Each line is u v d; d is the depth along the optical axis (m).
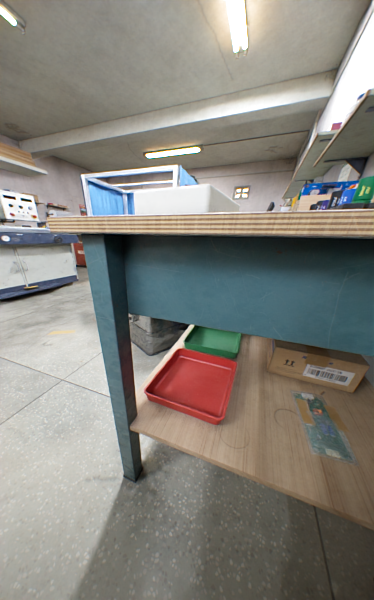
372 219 0.122
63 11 1.489
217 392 0.484
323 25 1.547
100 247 0.232
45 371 0.895
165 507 0.452
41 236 1.865
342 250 0.177
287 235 0.143
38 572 0.361
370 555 0.389
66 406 0.714
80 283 2.579
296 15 1.482
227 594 0.343
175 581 0.355
